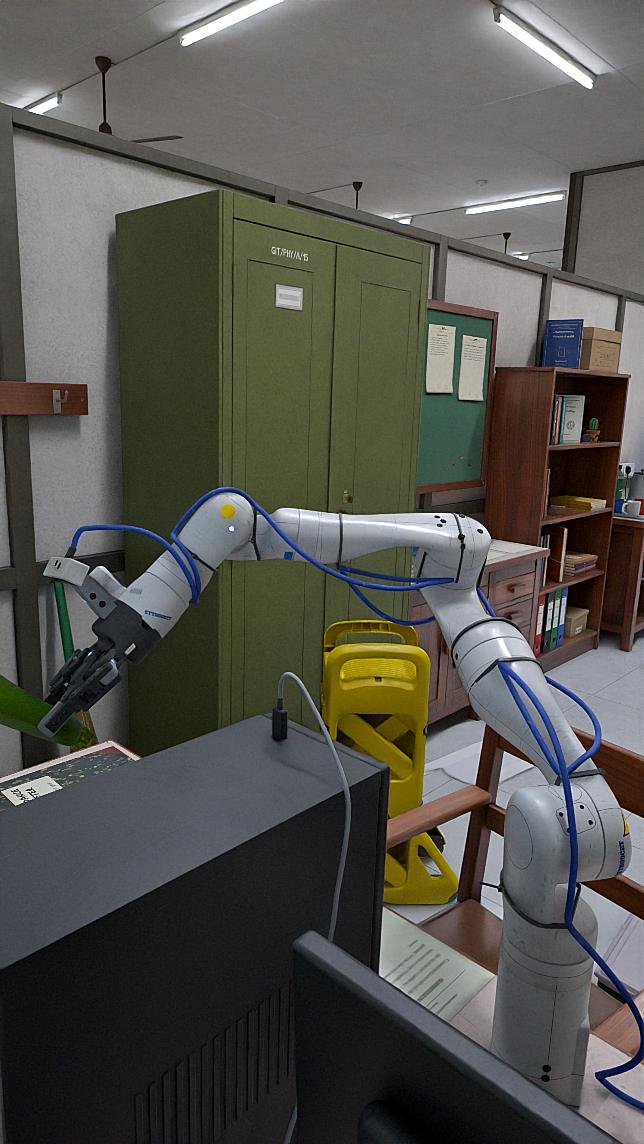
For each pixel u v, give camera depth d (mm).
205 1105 605
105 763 1401
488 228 9736
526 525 3822
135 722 2526
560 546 4116
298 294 2133
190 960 565
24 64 5206
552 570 4206
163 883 533
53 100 5744
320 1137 480
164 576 934
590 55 4791
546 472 3829
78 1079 507
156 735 2446
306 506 2310
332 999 440
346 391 2349
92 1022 508
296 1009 469
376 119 6024
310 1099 479
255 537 991
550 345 3933
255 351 2059
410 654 2053
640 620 4726
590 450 4440
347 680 2096
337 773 696
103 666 860
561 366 3923
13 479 2133
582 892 2314
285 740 758
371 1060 427
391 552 2663
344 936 709
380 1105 415
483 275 3662
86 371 2263
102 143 2150
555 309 4222
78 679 880
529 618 3715
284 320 2115
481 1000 904
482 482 3895
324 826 656
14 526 2160
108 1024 518
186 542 953
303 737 766
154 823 606
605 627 4653
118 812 620
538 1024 746
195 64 5116
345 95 5561
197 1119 603
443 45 4721
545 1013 741
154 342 2156
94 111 6053
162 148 6929
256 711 2309
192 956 566
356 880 707
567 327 3874
